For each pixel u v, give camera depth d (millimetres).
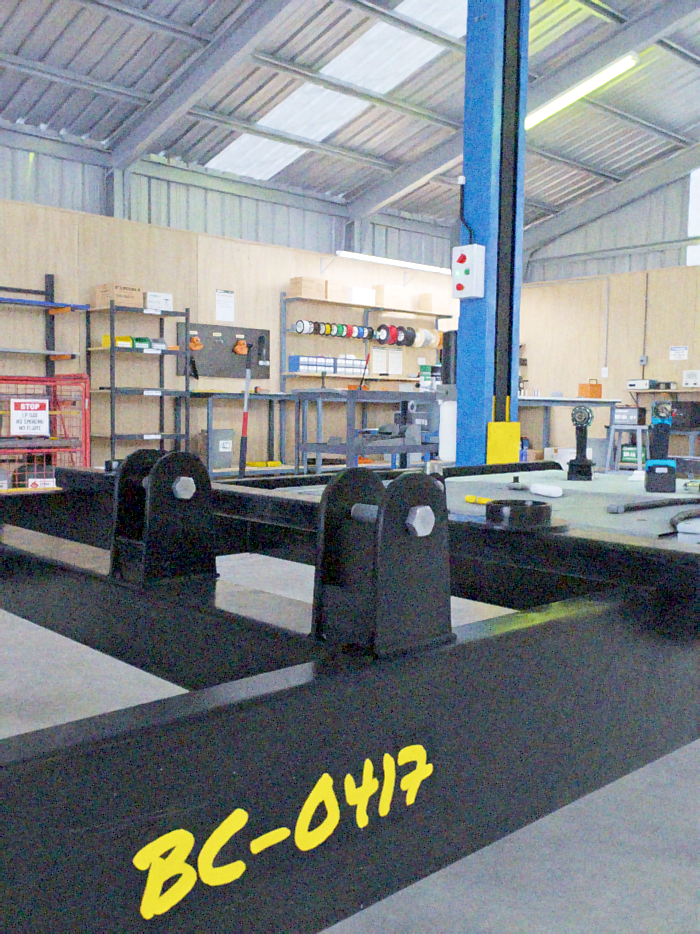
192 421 8691
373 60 7607
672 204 10553
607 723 975
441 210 10996
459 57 7777
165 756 600
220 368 8849
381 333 10027
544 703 893
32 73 6920
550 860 1598
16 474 5284
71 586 1163
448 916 1418
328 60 7500
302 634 831
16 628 3167
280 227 9606
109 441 8116
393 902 1455
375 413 10345
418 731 769
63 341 7772
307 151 8975
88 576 1128
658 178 10575
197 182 8881
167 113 7518
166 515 1043
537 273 11953
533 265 11911
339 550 821
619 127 9597
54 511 2082
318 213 9971
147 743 590
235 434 9040
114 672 2664
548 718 899
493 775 844
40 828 544
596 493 2352
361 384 9596
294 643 831
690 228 10402
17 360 7514
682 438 10287
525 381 11588
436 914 1423
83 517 2131
